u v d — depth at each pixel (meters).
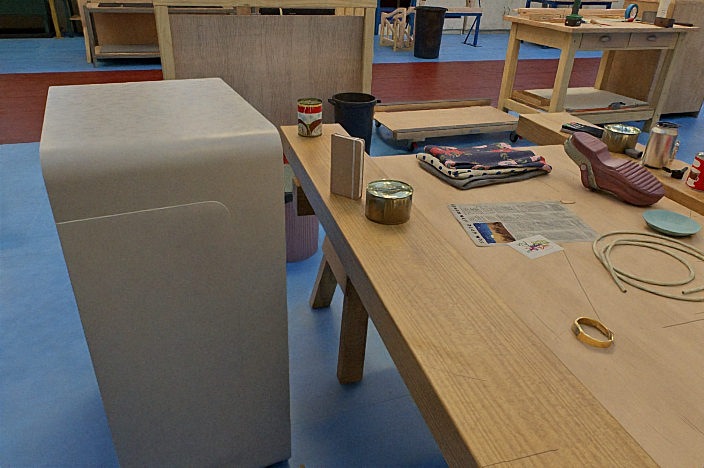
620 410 0.689
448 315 0.810
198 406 1.079
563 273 0.991
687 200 1.291
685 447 0.639
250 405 1.148
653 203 1.276
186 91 1.134
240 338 1.048
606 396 0.710
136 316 0.924
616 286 0.958
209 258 0.936
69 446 1.342
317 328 1.807
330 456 1.346
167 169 0.836
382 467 1.322
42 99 4.350
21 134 3.529
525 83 5.709
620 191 1.282
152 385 1.005
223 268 0.958
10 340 1.692
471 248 1.065
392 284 0.881
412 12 7.551
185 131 0.882
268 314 1.057
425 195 1.297
